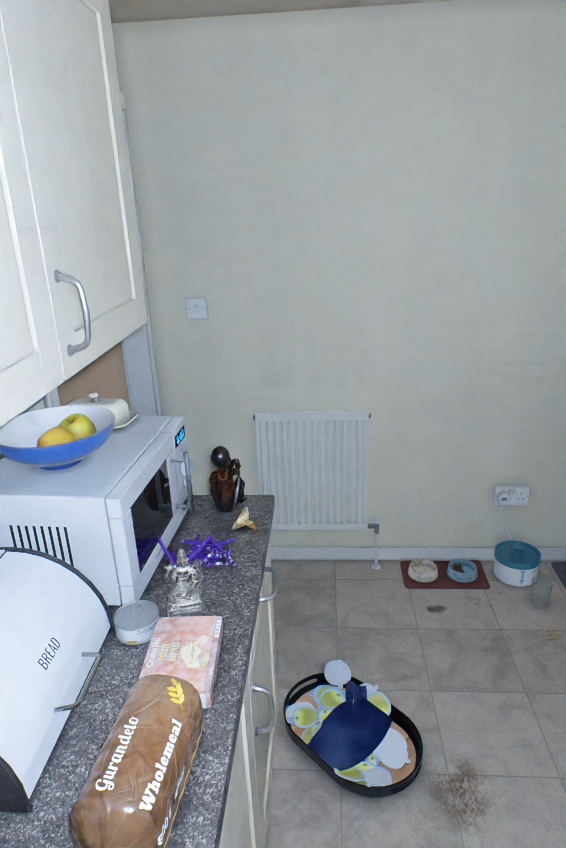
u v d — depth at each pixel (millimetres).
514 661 2277
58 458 1173
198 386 2688
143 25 2200
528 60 2159
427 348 2558
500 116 2228
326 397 2667
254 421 2731
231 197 2393
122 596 1203
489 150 2271
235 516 1563
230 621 1177
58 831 797
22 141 907
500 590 2679
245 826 1232
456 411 2650
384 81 2213
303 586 2764
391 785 1755
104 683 1039
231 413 2724
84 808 708
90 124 1186
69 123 1088
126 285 1386
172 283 2531
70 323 1063
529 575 2673
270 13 2160
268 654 1722
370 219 2388
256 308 2545
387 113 2250
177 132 2321
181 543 1451
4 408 843
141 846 702
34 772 851
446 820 1715
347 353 2589
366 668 2273
